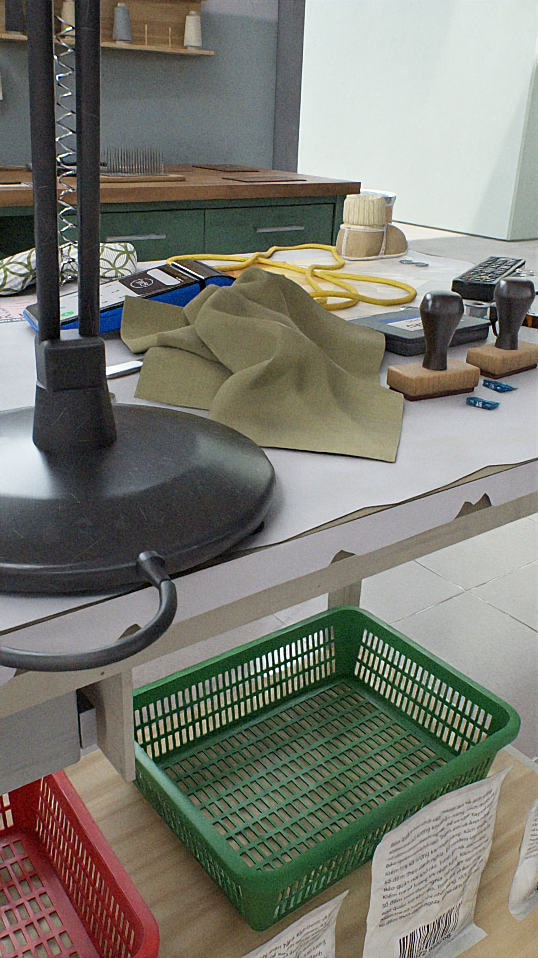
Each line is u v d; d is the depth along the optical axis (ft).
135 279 2.383
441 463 1.536
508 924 2.973
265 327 1.711
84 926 2.879
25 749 1.479
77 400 1.224
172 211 7.184
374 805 3.456
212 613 1.338
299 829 3.326
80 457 1.234
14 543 1.066
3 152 8.326
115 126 8.914
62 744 1.527
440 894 2.645
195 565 1.136
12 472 1.190
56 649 1.052
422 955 2.794
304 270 3.203
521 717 4.886
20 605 1.056
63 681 1.205
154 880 3.083
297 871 2.720
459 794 2.537
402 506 1.374
